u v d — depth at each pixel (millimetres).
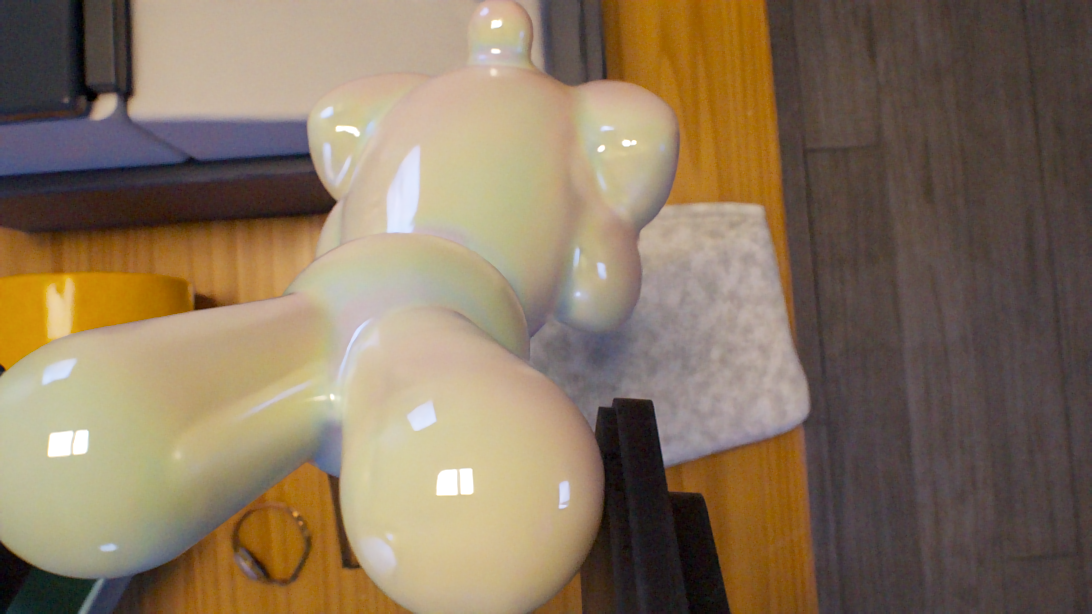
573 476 86
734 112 510
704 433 469
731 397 467
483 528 80
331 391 116
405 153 177
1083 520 1396
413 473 82
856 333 1418
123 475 88
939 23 1448
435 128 180
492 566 81
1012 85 1440
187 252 508
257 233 508
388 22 365
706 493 496
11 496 87
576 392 469
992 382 1411
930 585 1393
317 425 116
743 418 466
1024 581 1391
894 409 1410
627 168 197
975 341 1415
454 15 373
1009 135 1435
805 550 494
